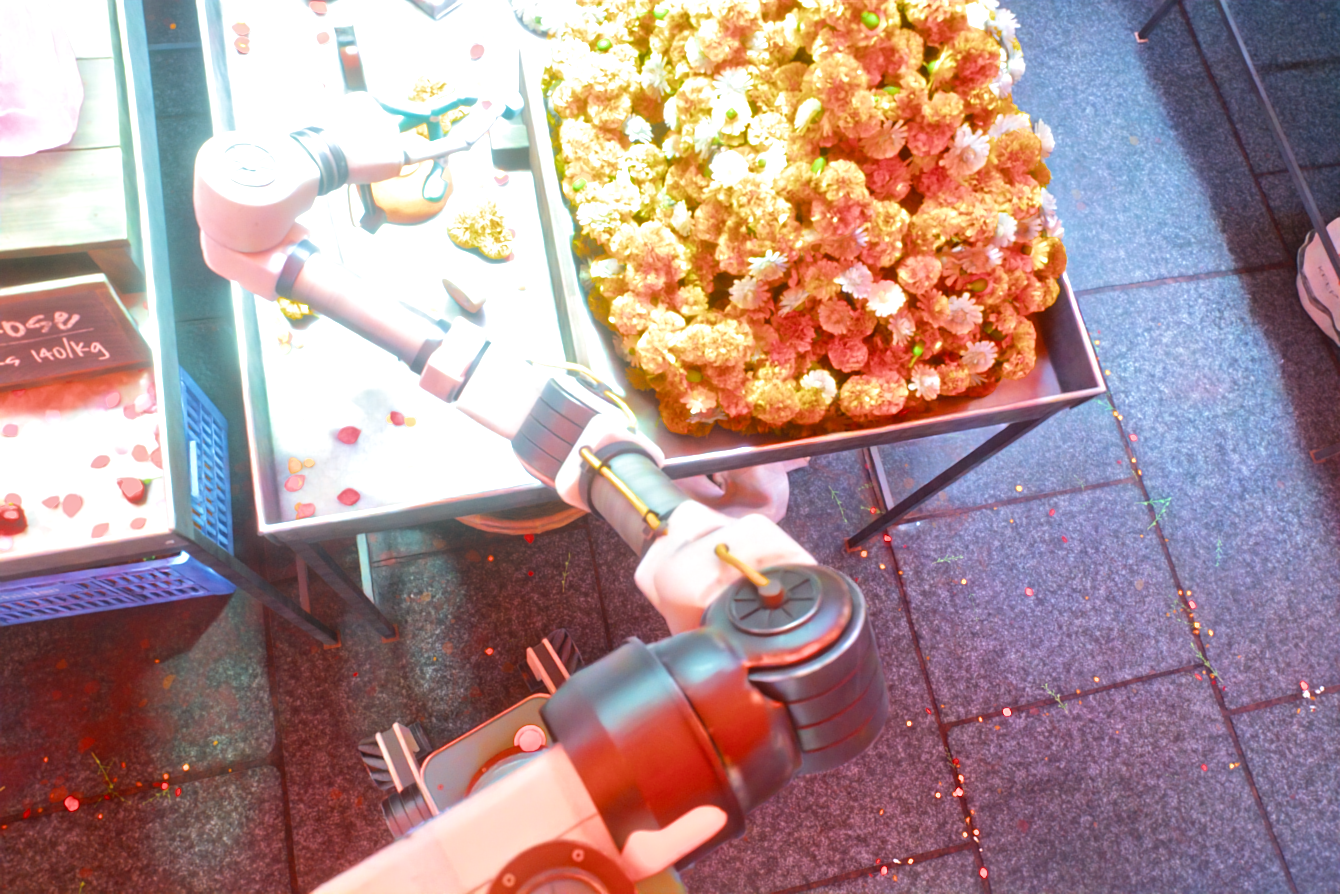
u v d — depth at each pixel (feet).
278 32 4.153
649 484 2.614
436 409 3.808
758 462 3.997
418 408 3.799
